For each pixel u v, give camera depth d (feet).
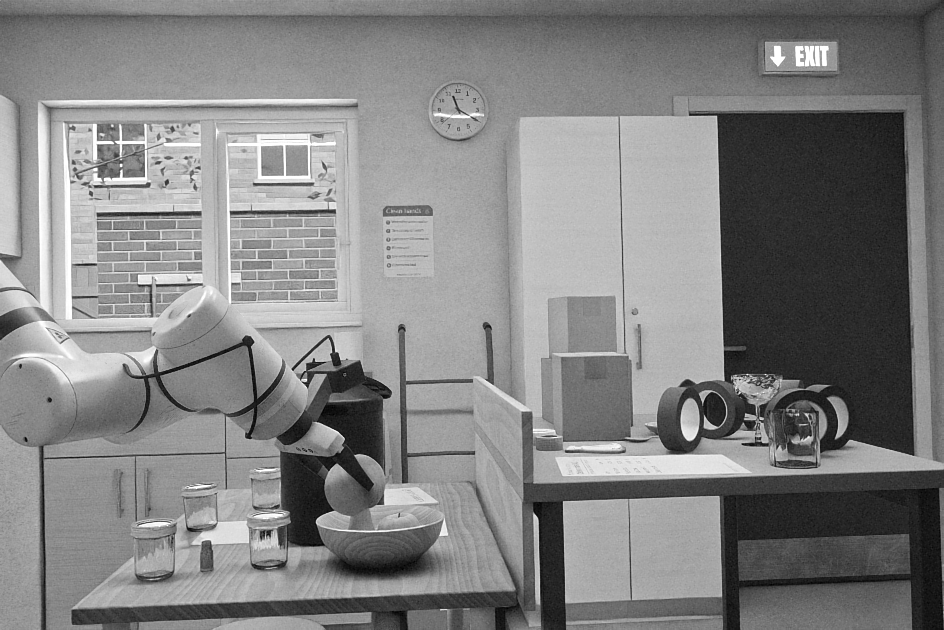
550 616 4.728
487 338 12.355
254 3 12.292
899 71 13.385
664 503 11.519
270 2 12.268
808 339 13.211
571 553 11.427
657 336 11.556
